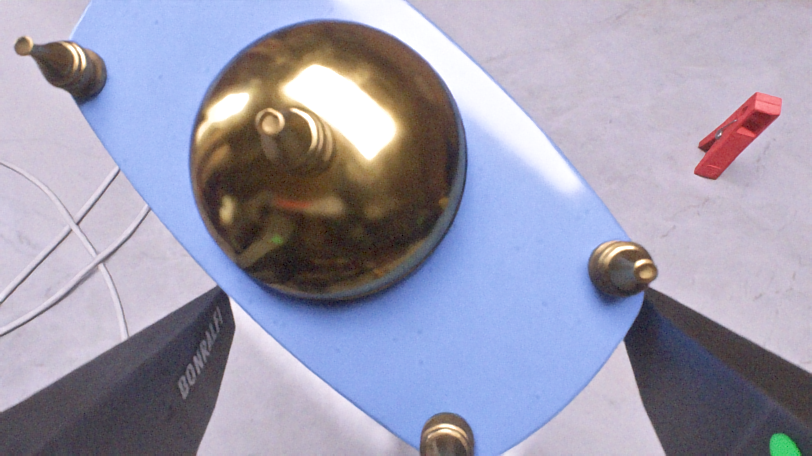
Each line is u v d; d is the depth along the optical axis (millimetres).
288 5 94
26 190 353
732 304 320
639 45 396
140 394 72
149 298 324
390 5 92
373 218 75
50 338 314
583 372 86
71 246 337
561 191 87
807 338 312
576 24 405
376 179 74
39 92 383
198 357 85
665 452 83
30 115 376
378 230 76
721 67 388
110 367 71
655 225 340
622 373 305
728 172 355
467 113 90
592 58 392
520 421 87
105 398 65
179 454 82
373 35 80
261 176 75
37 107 378
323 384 303
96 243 338
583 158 359
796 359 307
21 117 375
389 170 74
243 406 299
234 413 298
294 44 78
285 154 66
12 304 323
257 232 77
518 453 289
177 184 95
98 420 64
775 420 60
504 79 385
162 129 95
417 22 91
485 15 409
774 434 60
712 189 350
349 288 80
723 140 323
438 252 89
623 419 295
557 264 87
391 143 74
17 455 55
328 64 76
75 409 62
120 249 336
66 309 321
